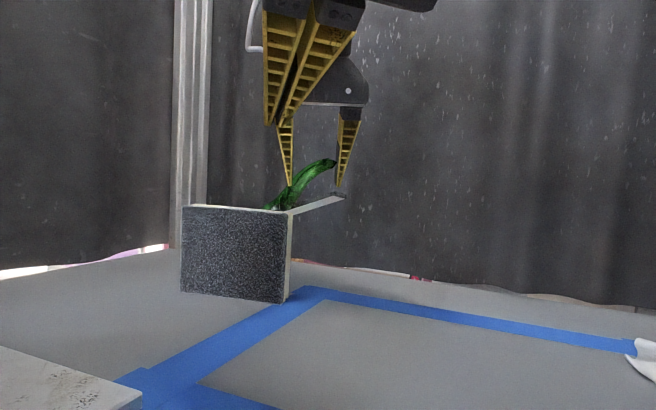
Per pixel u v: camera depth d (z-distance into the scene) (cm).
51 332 31.4
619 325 42.0
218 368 27.5
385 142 58.1
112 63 55.5
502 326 39.3
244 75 64.0
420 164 56.7
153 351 29.4
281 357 29.7
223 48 67.0
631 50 46.5
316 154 62.1
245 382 25.9
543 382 28.5
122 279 46.8
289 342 32.5
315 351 31.1
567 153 50.8
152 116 64.1
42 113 48.1
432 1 18.3
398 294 48.0
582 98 50.0
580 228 50.8
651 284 48.7
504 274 54.0
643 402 26.7
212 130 68.8
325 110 60.8
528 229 51.4
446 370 29.4
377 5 56.9
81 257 52.6
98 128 53.1
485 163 53.6
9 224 47.2
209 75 65.1
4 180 46.3
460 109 53.5
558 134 50.5
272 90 23.1
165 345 30.5
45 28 47.3
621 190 47.9
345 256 60.3
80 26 49.8
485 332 37.5
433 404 24.8
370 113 58.4
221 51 67.1
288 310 39.9
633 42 46.4
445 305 44.9
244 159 65.5
